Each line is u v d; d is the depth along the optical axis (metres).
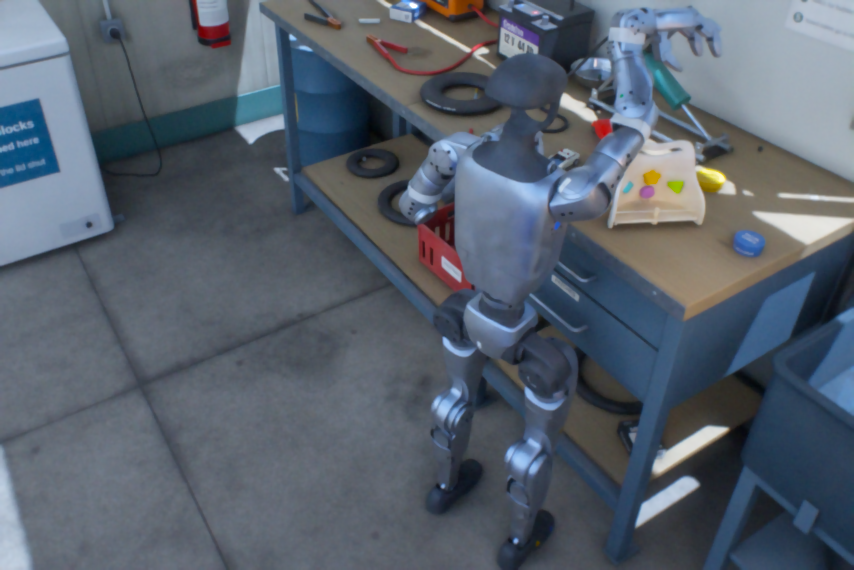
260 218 3.237
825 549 1.721
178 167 3.578
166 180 3.488
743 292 1.585
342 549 2.017
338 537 2.045
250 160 3.619
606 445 2.009
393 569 1.971
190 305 2.800
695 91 2.051
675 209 1.650
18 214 2.877
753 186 1.751
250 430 2.337
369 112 3.552
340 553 2.008
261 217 3.242
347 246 3.071
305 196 3.366
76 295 2.855
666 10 1.442
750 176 1.785
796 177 1.779
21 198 2.853
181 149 3.712
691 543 2.016
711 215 1.662
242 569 1.977
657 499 2.123
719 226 1.630
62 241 3.024
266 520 2.089
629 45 1.436
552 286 1.849
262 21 3.697
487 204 1.430
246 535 2.054
